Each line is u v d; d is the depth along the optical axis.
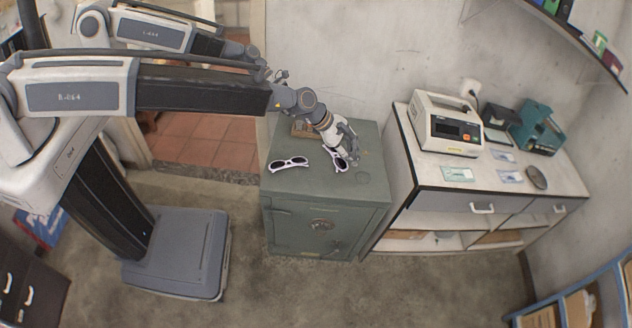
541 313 0.703
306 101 0.554
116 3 0.409
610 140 0.582
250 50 0.709
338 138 0.635
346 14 0.776
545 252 1.019
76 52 0.247
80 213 0.556
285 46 0.890
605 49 0.400
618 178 0.508
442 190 0.712
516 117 0.826
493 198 0.739
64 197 0.487
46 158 0.256
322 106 0.593
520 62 0.768
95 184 0.613
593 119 0.718
